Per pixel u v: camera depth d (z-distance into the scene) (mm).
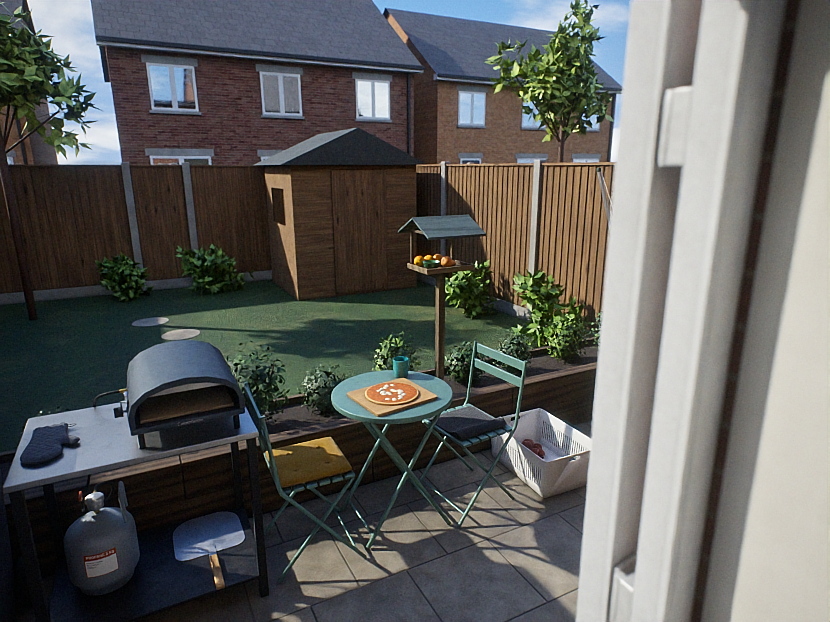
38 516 2403
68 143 6189
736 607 812
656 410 822
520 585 2403
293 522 2831
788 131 670
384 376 2892
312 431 2952
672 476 811
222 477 2754
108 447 2032
